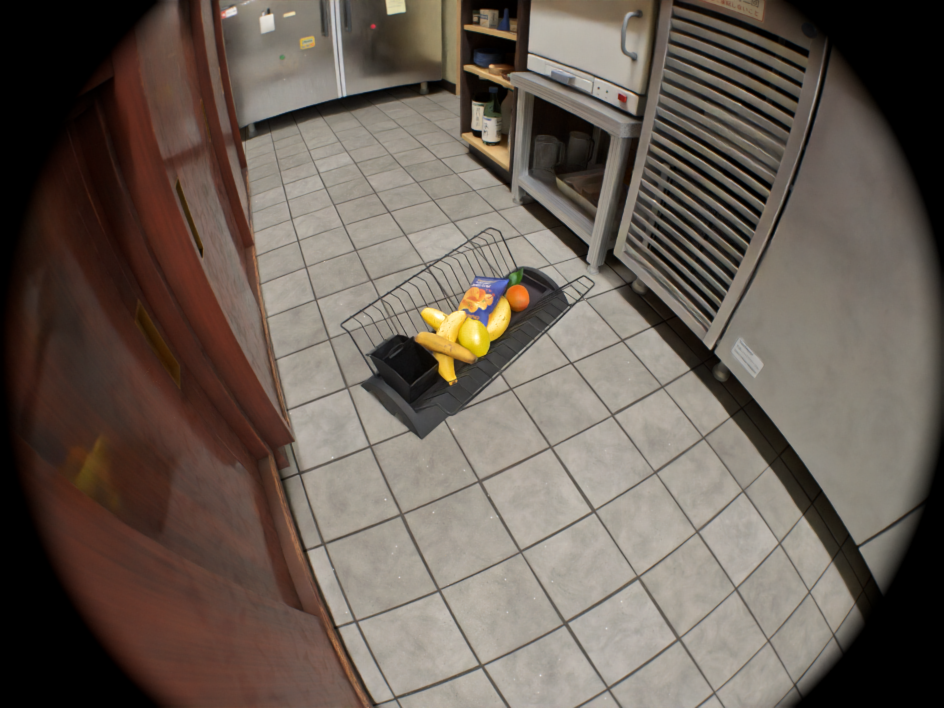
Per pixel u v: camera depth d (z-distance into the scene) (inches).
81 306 8.84
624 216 37.37
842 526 25.62
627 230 37.79
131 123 10.20
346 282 44.30
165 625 6.50
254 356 25.97
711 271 34.74
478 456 32.00
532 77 40.07
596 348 38.94
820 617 20.58
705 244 29.98
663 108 29.14
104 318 10.45
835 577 22.60
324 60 69.57
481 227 50.88
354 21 65.49
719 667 20.10
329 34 65.40
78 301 8.67
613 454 32.09
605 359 38.18
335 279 44.65
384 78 79.18
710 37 19.96
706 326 34.81
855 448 20.51
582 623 23.76
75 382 7.72
